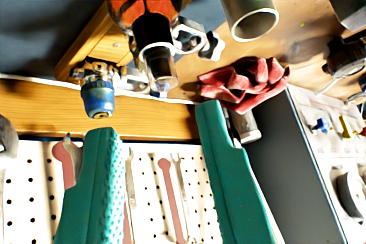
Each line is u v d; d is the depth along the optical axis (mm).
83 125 488
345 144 789
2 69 421
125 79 442
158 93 495
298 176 647
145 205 501
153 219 500
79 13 360
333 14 496
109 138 139
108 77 415
